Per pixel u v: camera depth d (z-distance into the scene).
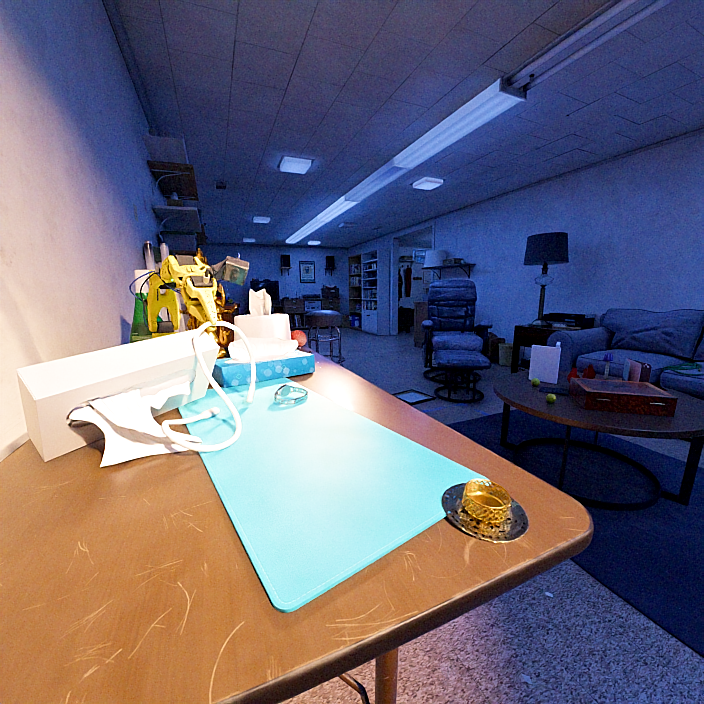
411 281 8.887
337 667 0.182
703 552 1.090
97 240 0.981
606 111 2.095
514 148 2.700
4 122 0.540
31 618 0.199
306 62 1.646
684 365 2.043
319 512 0.301
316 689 0.746
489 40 1.500
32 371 0.352
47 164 0.692
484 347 3.211
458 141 2.579
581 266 3.238
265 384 0.733
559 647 0.821
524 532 0.274
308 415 0.543
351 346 5.655
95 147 1.021
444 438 0.459
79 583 0.227
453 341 3.119
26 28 0.622
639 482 1.522
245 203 4.277
